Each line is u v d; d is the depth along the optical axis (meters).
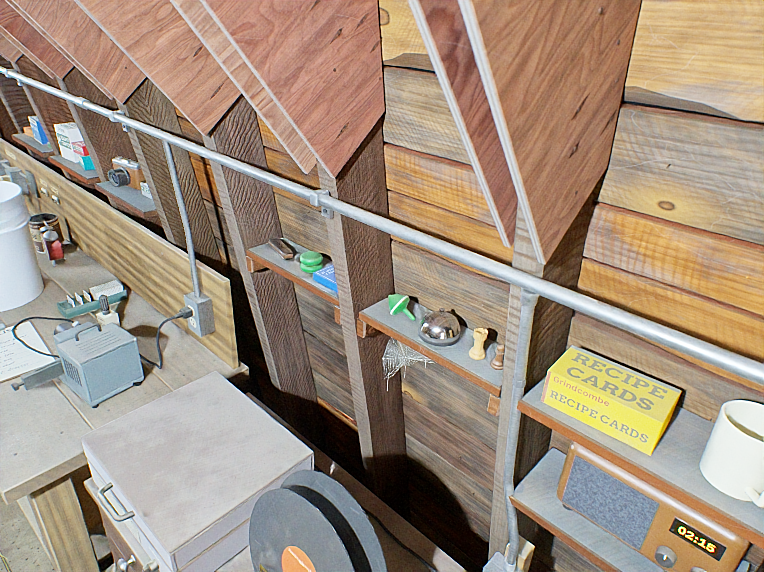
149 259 1.763
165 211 1.612
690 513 0.782
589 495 0.889
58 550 1.428
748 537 0.651
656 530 0.826
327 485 0.953
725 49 0.581
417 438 1.476
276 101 0.790
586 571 1.226
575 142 0.620
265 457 1.170
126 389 1.505
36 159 2.402
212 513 1.044
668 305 0.768
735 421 0.711
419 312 1.129
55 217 2.230
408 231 0.826
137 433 1.217
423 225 1.042
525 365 0.799
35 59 1.627
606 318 0.643
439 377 1.260
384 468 1.493
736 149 0.618
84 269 2.102
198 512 1.045
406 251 1.116
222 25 0.686
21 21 1.526
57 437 1.342
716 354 0.574
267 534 0.993
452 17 0.472
